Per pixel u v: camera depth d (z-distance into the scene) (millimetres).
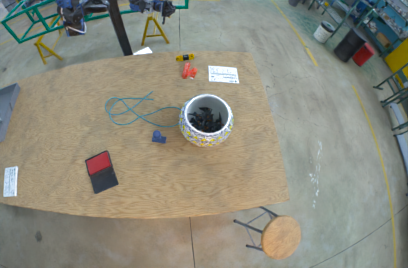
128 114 661
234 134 665
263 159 636
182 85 732
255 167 622
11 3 2302
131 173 578
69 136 603
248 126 683
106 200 532
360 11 3044
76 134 610
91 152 590
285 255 787
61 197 510
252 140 661
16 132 577
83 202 517
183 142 637
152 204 545
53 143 584
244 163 625
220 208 559
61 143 588
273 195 586
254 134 672
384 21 2524
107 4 368
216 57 815
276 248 804
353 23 3379
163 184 575
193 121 615
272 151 651
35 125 603
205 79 754
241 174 609
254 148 650
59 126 615
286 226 855
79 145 594
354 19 3411
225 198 573
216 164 616
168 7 672
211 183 589
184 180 586
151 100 693
